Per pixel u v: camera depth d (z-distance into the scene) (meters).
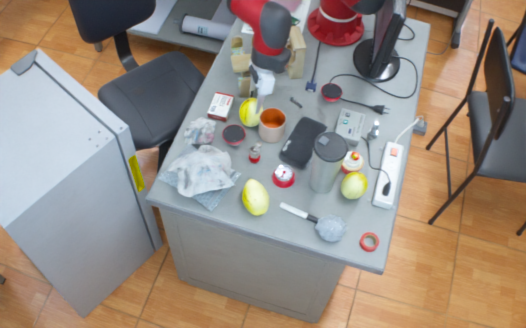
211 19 2.659
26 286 2.104
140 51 2.818
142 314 2.072
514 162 1.954
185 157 1.476
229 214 1.487
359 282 2.181
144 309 2.084
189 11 2.686
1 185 1.385
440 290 2.171
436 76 2.811
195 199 1.508
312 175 1.493
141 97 2.073
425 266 2.227
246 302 2.098
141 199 1.828
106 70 2.739
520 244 2.295
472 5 3.157
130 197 1.759
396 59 1.812
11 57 2.776
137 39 2.865
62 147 1.458
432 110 2.682
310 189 1.540
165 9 2.677
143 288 2.130
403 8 1.501
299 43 1.638
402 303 2.137
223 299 2.122
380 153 1.616
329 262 1.508
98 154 1.469
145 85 2.106
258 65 1.427
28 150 1.448
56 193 1.418
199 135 1.576
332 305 2.125
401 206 2.378
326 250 1.441
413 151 2.541
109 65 2.758
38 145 1.458
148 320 2.061
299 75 1.745
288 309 1.977
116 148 1.522
